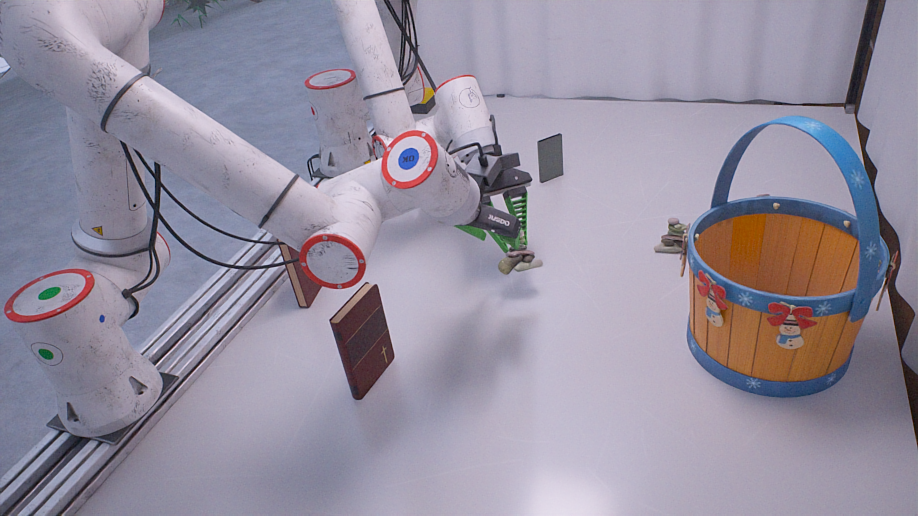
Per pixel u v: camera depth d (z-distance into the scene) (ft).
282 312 4.146
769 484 2.795
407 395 3.453
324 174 5.254
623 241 4.316
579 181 5.001
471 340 3.731
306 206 2.569
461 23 6.267
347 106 4.937
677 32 5.643
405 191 2.772
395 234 4.715
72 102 2.344
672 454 2.971
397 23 4.509
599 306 3.833
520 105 6.267
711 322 3.094
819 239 3.392
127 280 3.334
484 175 3.229
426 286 4.183
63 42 2.279
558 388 3.367
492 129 3.917
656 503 2.787
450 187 2.857
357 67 4.001
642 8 5.592
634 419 3.152
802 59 5.396
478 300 4.009
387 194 2.830
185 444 3.365
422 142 2.764
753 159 4.954
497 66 6.396
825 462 2.847
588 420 3.180
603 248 4.281
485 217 3.205
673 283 3.918
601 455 3.012
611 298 3.877
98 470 3.220
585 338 3.634
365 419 3.355
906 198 3.905
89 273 3.164
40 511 2.971
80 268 3.226
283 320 4.080
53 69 2.278
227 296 4.290
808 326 2.811
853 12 5.108
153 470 3.255
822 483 2.769
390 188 2.818
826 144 2.654
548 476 2.957
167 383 3.519
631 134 5.516
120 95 2.335
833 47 5.289
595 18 5.800
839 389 3.149
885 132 4.509
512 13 5.988
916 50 3.827
